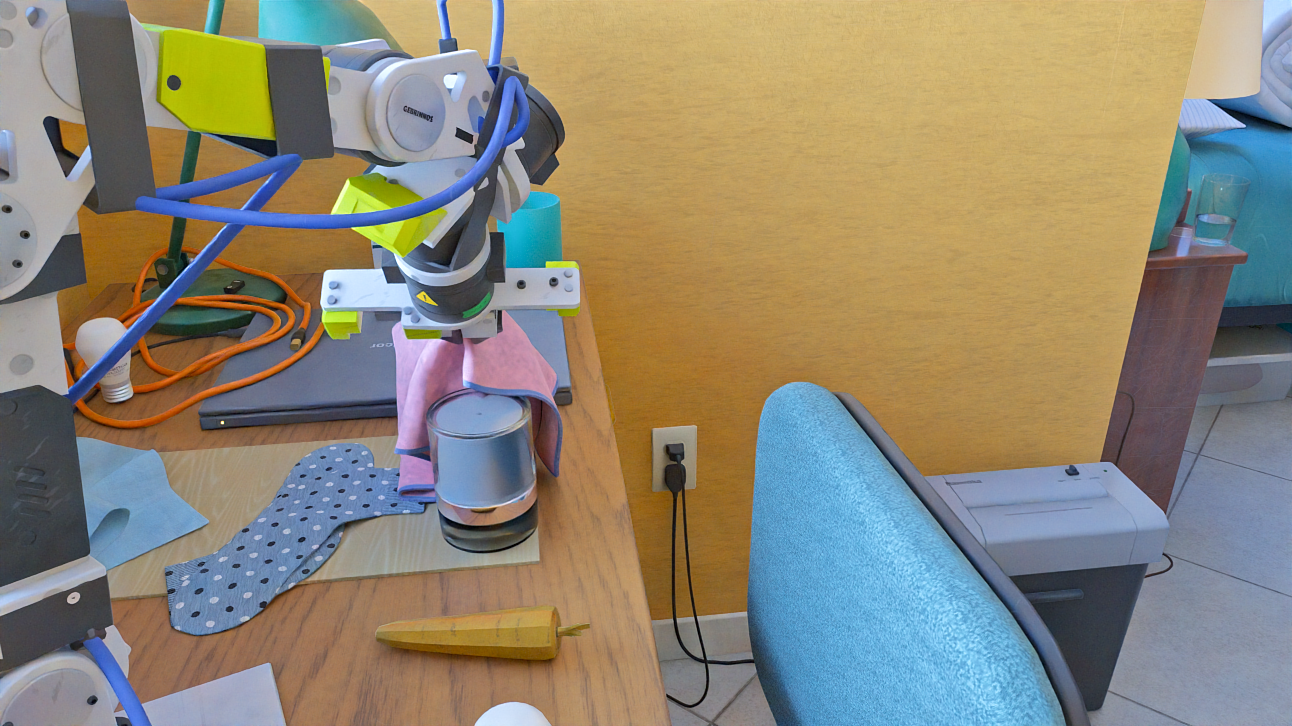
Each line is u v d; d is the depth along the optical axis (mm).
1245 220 2082
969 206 1379
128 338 416
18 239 343
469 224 527
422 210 418
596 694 590
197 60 385
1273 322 2220
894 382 1490
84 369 1001
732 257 1365
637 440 1475
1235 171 2055
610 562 706
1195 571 1866
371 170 530
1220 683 1603
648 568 1584
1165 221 1653
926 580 459
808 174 1327
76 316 1129
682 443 1477
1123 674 1623
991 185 1369
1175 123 1364
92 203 370
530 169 568
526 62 1214
